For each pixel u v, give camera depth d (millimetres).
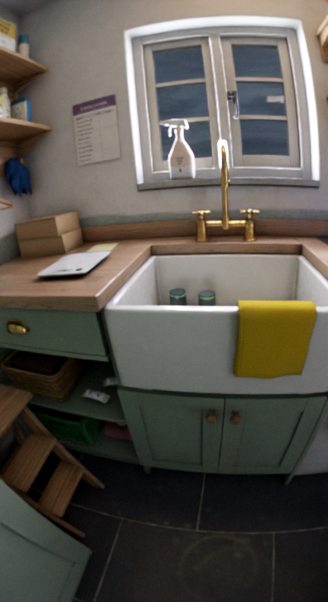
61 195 1096
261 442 732
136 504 837
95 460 1046
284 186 910
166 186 988
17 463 651
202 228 929
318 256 699
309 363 542
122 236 1111
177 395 689
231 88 856
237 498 824
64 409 852
